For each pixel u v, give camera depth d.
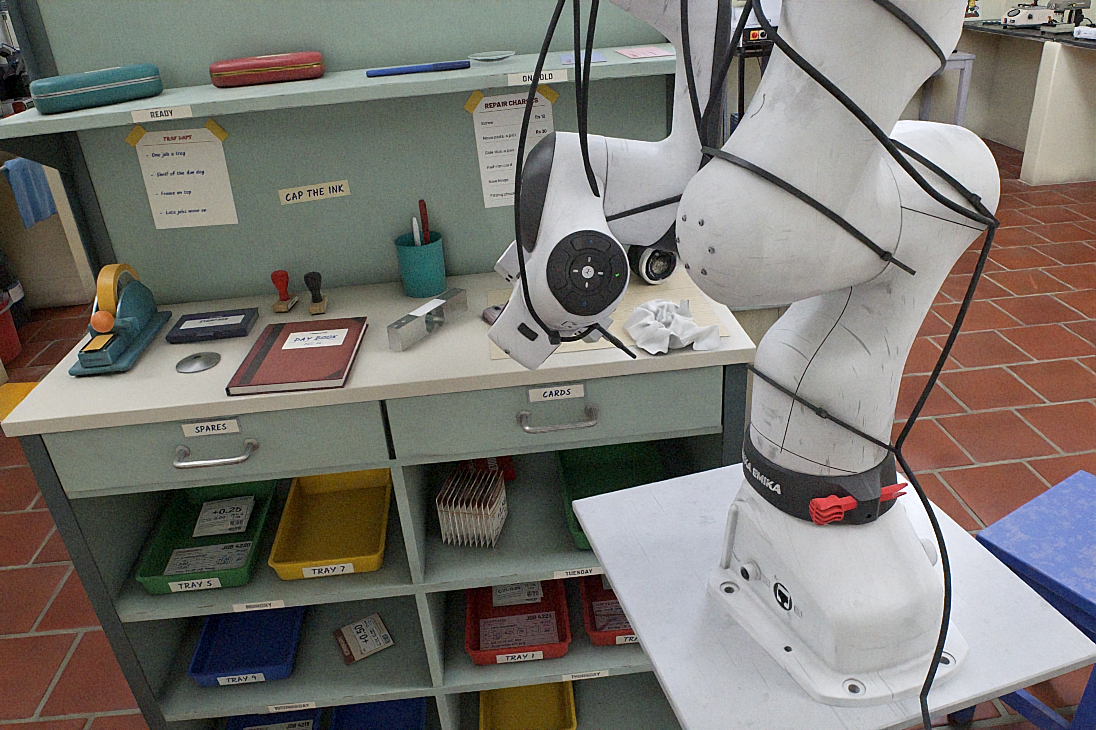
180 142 1.186
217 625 1.411
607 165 0.700
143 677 1.207
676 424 1.066
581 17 1.153
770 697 0.598
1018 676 0.594
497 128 1.215
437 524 1.291
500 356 1.038
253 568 1.211
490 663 1.298
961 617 0.652
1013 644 0.622
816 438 0.597
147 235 1.247
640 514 0.806
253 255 1.276
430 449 1.054
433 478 1.406
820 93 0.477
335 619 1.419
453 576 1.179
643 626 0.672
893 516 0.622
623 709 1.465
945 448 2.309
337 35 1.138
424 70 1.058
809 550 0.612
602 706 1.474
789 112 0.489
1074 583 1.204
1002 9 5.225
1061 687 1.552
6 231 3.710
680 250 0.543
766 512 0.647
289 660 1.288
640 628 0.671
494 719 1.461
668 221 0.716
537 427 1.008
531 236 0.711
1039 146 4.421
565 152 0.698
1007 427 2.379
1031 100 5.068
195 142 1.188
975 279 0.577
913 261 0.546
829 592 0.595
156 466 1.033
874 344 0.574
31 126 0.978
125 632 1.166
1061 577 1.218
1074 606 1.225
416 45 1.152
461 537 1.242
